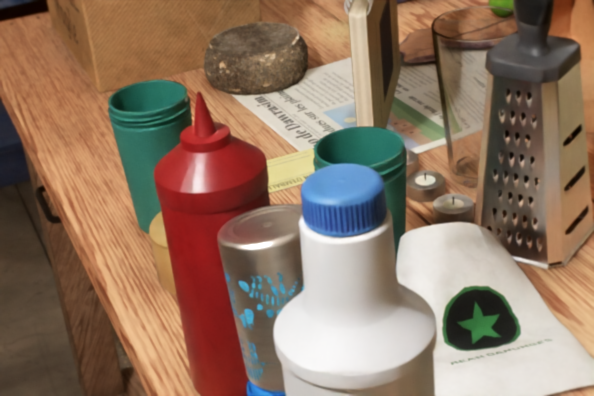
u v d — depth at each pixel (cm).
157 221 102.7
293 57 135.5
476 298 92.1
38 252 275.8
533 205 97.3
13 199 300.6
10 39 161.2
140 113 102.4
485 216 100.6
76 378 231.2
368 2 112.1
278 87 135.8
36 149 129.4
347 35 150.3
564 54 93.5
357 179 55.4
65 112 137.5
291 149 123.2
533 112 93.8
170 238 81.7
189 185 78.2
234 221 78.1
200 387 87.6
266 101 134.4
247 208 79.6
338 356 56.4
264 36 139.2
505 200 98.7
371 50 113.5
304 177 117.2
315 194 54.6
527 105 93.9
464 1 156.8
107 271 105.5
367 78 113.2
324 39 149.9
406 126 125.2
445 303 91.3
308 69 141.8
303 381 57.9
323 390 57.3
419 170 116.5
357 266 55.2
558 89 92.9
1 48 158.5
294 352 57.6
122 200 117.0
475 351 89.0
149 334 96.2
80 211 115.9
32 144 130.7
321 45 148.2
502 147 96.8
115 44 139.3
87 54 141.8
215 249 80.1
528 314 93.0
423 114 127.4
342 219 54.3
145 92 109.1
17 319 251.7
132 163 105.7
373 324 56.7
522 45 94.2
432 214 108.7
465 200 107.4
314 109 131.2
